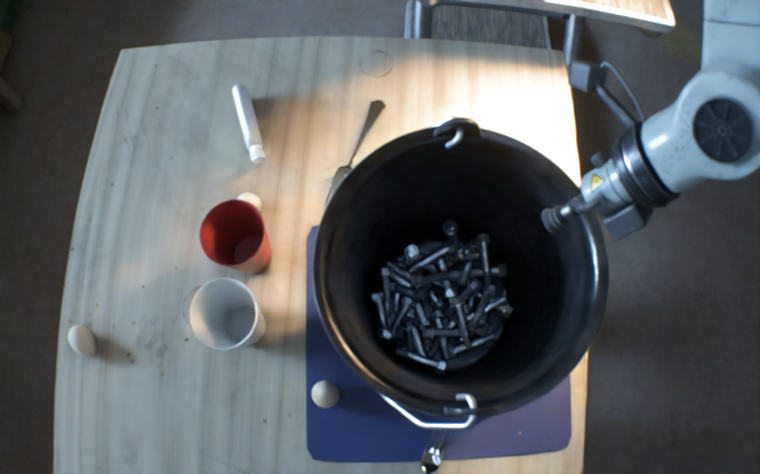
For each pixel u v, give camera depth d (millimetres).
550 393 757
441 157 613
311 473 730
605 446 1509
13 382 1560
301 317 794
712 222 1708
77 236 832
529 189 615
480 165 624
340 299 584
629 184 381
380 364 580
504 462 732
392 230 731
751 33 322
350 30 1924
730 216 1714
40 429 1516
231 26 1943
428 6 861
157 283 809
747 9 316
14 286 1661
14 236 1716
